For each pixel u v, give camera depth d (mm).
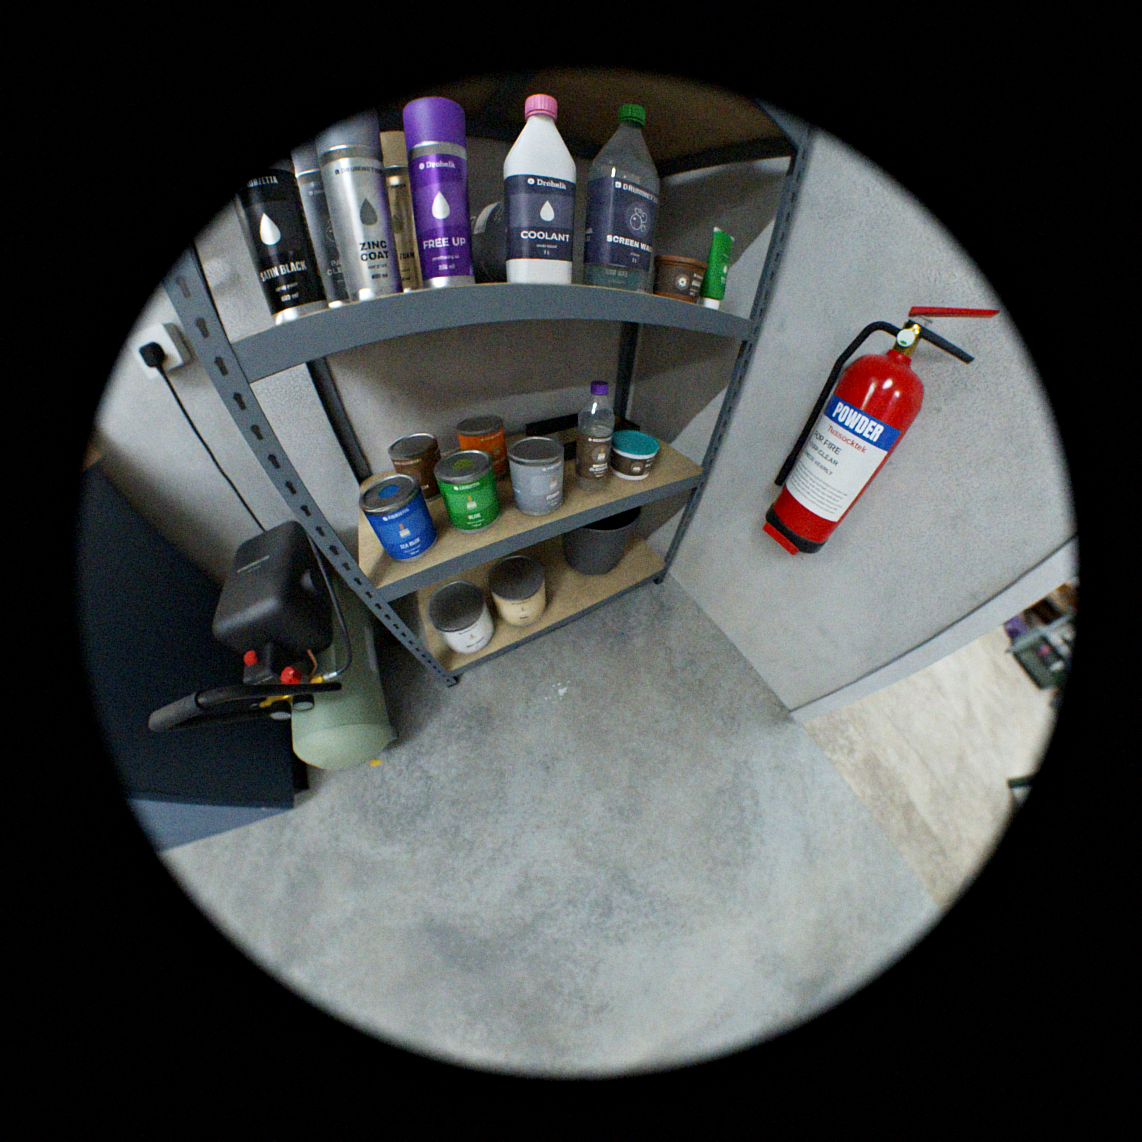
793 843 540
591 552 906
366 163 109
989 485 232
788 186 235
